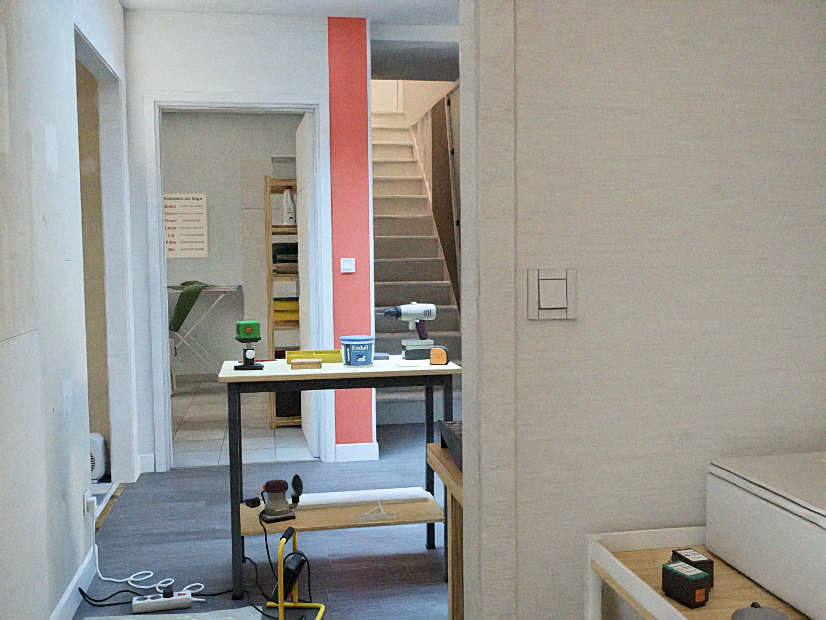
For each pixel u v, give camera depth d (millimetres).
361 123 4845
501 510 1340
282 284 7631
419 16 4794
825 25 1397
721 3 1362
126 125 4605
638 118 1350
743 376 1412
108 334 4468
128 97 4614
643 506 1395
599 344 1363
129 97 4615
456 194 6764
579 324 1355
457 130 6677
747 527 1199
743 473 1215
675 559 1198
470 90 1325
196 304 8056
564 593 1381
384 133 8743
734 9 1367
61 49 2942
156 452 4752
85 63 3995
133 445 4532
